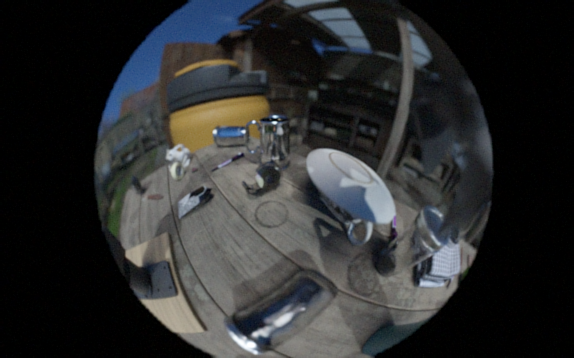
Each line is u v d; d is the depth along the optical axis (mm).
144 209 163
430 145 67
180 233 165
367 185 157
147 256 72
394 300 76
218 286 111
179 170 302
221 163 392
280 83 1999
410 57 295
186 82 382
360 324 60
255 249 181
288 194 299
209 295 93
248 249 179
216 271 132
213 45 800
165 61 360
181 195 249
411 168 1910
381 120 1910
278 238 204
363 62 1859
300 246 194
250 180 331
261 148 344
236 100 628
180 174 298
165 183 270
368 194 144
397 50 946
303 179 350
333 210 210
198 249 153
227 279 126
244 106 687
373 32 735
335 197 155
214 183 322
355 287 124
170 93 392
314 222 237
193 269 121
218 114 590
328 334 56
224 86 514
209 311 65
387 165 823
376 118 1961
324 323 76
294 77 2005
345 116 2906
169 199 227
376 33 718
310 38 1588
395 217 238
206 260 142
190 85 404
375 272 139
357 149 2643
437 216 81
